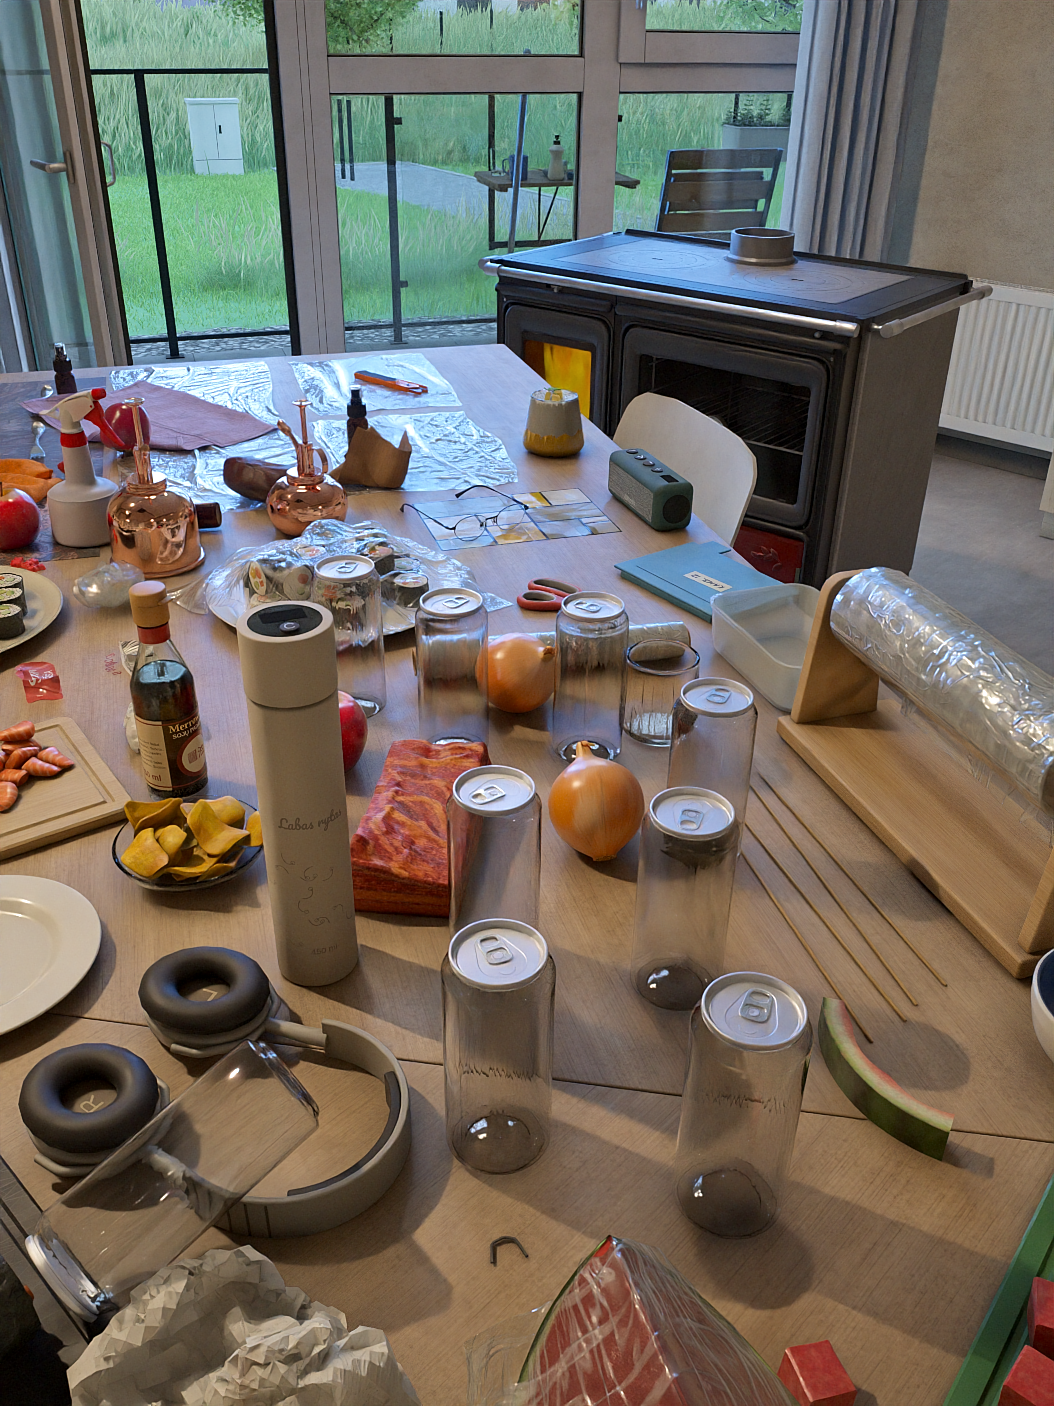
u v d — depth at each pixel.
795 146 3.832
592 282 2.690
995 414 4.072
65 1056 0.762
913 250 4.154
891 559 2.947
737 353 2.545
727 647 1.353
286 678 0.747
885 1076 0.777
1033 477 4.159
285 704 0.756
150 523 1.463
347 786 1.103
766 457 2.955
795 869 1.005
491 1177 0.737
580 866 1.005
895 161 3.903
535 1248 0.695
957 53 3.824
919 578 3.407
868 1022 0.854
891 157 3.840
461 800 0.810
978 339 4.016
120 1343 0.591
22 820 1.030
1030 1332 0.639
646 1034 0.842
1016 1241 0.702
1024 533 3.714
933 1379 0.630
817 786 1.113
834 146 3.830
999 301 3.929
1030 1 3.630
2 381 2.258
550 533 1.636
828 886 0.982
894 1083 0.772
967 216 3.990
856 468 2.590
